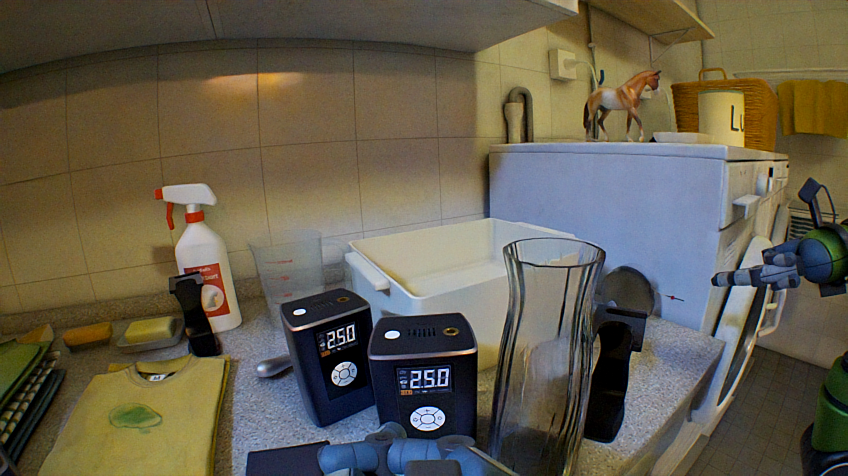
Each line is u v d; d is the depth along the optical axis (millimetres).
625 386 310
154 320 429
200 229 448
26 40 239
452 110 798
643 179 488
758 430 930
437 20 572
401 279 616
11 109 303
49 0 197
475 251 693
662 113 1362
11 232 332
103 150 433
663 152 451
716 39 1515
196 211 446
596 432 268
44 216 376
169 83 481
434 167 797
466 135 829
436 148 792
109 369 308
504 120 883
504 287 385
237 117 562
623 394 310
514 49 866
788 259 233
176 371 346
